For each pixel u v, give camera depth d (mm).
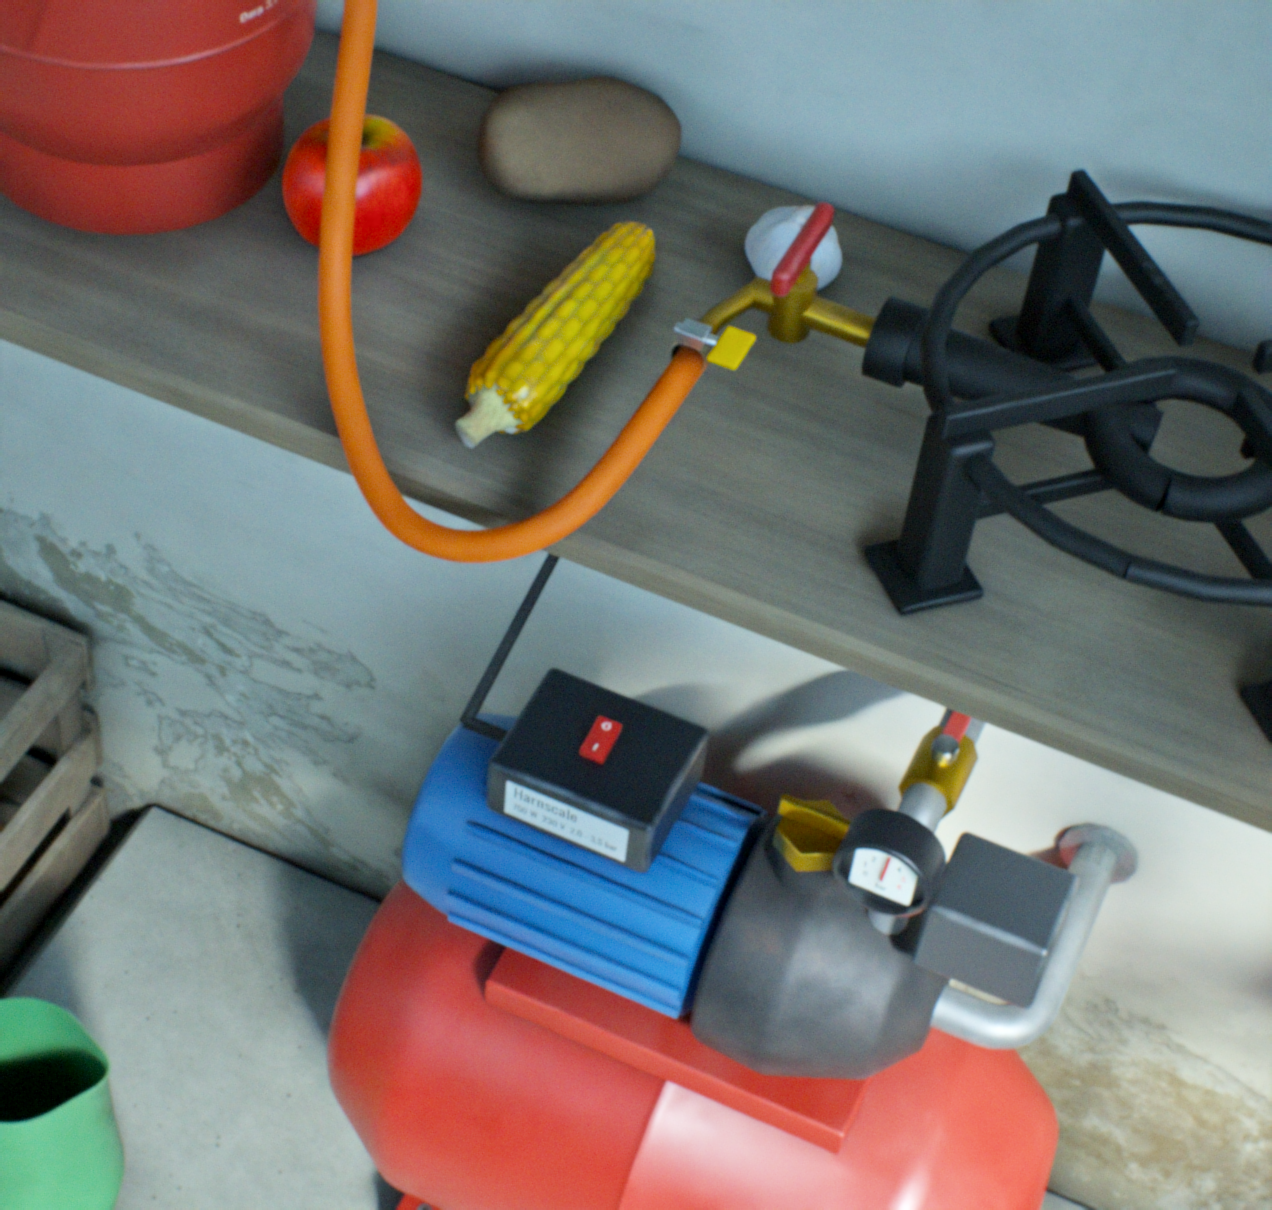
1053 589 1214
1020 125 1322
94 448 1834
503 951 1656
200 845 2079
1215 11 1232
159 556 1887
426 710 1874
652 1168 1632
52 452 1858
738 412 1280
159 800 2112
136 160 1294
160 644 1962
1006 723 1171
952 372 1228
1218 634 1203
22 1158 1691
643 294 1335
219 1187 1870
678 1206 1631
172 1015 1967
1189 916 1670
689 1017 1632
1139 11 1249
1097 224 1245
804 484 1248
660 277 1346
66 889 2093
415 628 1815
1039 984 1466
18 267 1308
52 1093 1846
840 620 1188
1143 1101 1821
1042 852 1690
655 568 1204
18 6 1215
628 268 1293
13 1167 1696
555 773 1523
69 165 1302
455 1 1425
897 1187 1600
